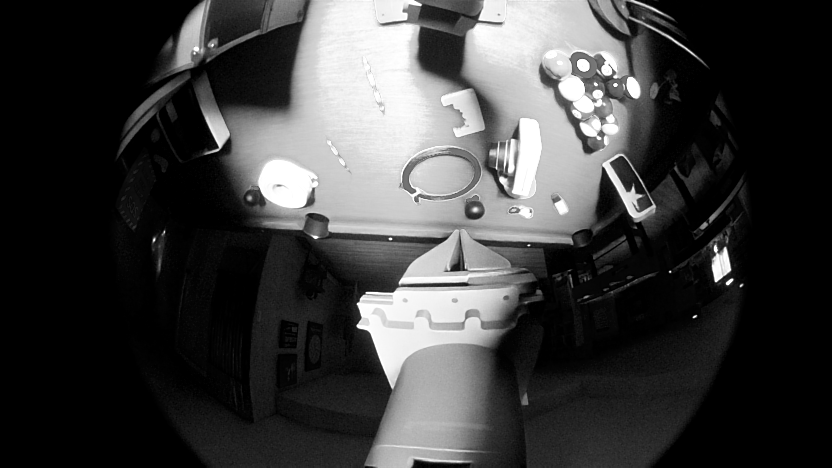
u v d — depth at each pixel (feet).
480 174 1.684
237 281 4.849
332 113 1.147
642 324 11.929
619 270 6.024
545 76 0.882
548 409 5.265
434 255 0.371
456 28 0.453
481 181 1.797
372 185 1.830
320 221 2.551
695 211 2.224
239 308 4.448
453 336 0.243
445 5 0.332
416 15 0.399
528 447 3.073
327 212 2.181
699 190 3.442
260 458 1.183
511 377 0.207
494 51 0.802
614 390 3.809
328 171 1.632
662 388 1.647
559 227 2.514
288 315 6.754
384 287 14.816
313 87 0.944
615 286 6.126
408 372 0.224
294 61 0.743
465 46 0.795
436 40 0.770
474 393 0.167
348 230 2.284
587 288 7.892
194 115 0.625
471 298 0.244
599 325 12.007
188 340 2.980
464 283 0.288
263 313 5.054
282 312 6.317
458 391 0.170
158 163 0.695
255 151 1.284
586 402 4.575
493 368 0.206
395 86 1.028
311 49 0.709
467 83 1.011
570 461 1.632
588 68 0.622
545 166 1.580
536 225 2.470
